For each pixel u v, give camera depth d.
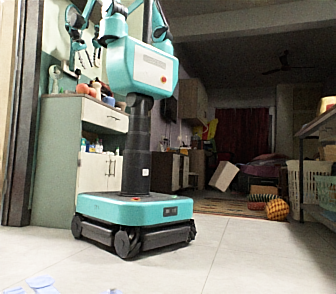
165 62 1.572
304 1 4.189
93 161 1.867
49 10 1.943
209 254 1.324
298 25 4.247
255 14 4.372
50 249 1.306
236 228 1.936
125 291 0.905
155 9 1.774
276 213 2.271
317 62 6.451
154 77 1.507
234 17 4.461
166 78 1.574
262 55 6.142
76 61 2.235
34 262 1.137
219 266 1.171
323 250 1.518
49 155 1.788
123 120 2.301
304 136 2.186
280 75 7.364
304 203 2.277
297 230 1.991
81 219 1.483
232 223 2.106
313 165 2.404
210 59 6.458
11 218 1.735
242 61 6.508
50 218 1.740
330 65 6.611
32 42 1.822
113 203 1.261
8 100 1.796
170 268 1.120
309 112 7.821
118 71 1.425
